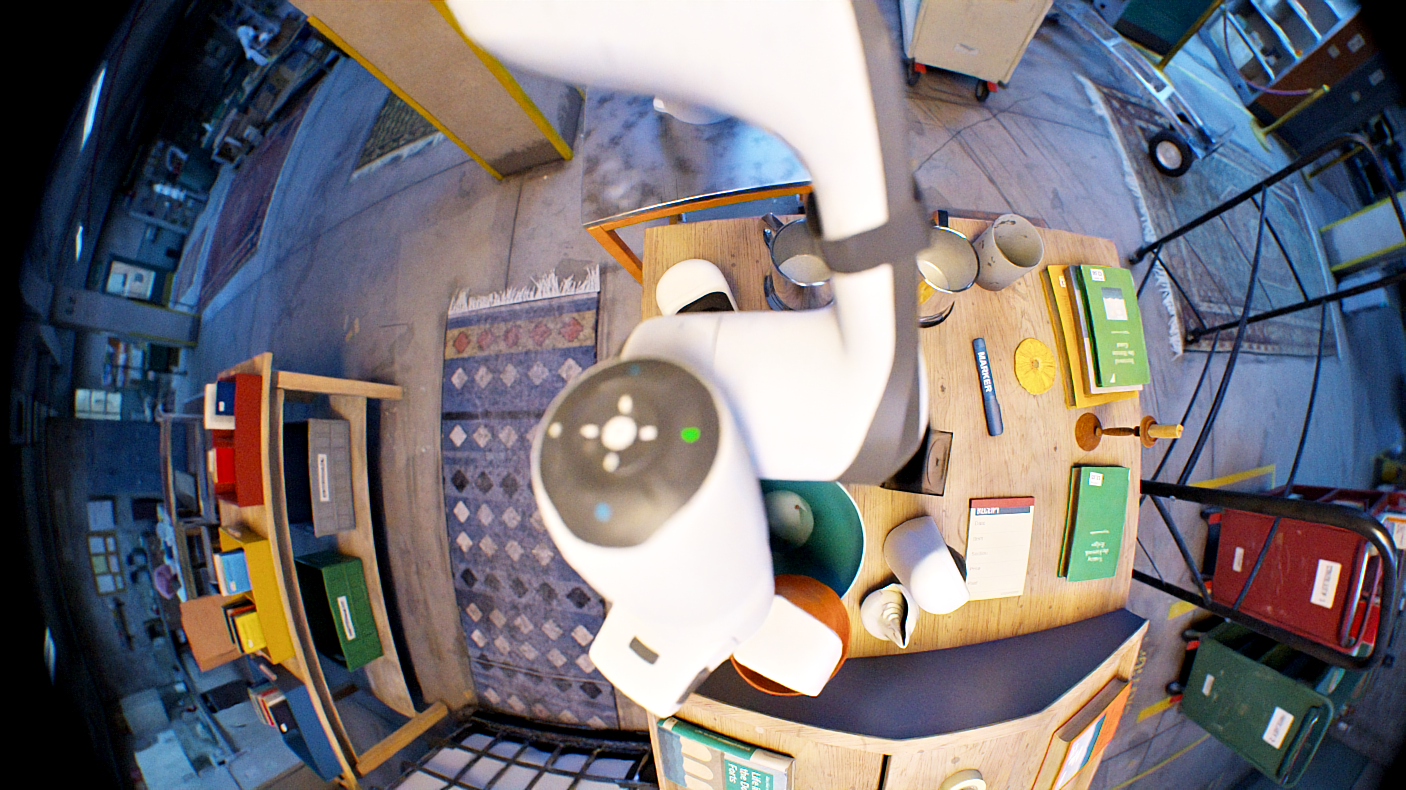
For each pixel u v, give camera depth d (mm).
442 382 1509
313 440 1139
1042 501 506
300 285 1720
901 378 176
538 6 64
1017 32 867
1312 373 996
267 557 737
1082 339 464
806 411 194
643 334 214
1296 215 991
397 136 1663
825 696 434
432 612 1490
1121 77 1233
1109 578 484
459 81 896
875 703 406
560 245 1477
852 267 140
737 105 99
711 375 204
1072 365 483
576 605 1411
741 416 199
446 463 1493
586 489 125
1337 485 883
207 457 1216
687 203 576
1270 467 1067
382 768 1544
